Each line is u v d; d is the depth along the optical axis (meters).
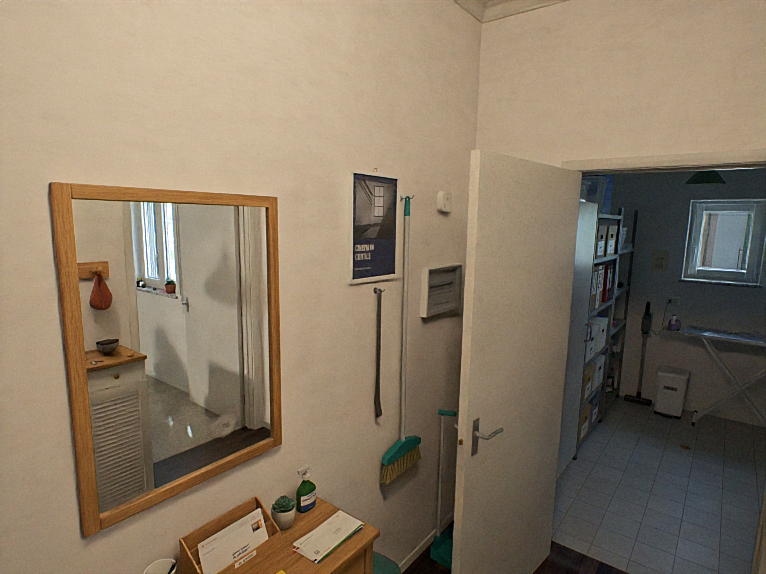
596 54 2.149
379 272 1.977
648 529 2.800
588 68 2.176
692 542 2.693
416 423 2.382
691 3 1.912
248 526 1.415
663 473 3.436
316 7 1.546
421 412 2.411
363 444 2.033
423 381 2.392
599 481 3.313
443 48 2.195
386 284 2.038
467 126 2.467
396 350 2.159
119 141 1.106
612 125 2.142
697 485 3.285
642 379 4.850
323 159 1.649
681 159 1.984
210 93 1.278
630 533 2.761
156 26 1.145
